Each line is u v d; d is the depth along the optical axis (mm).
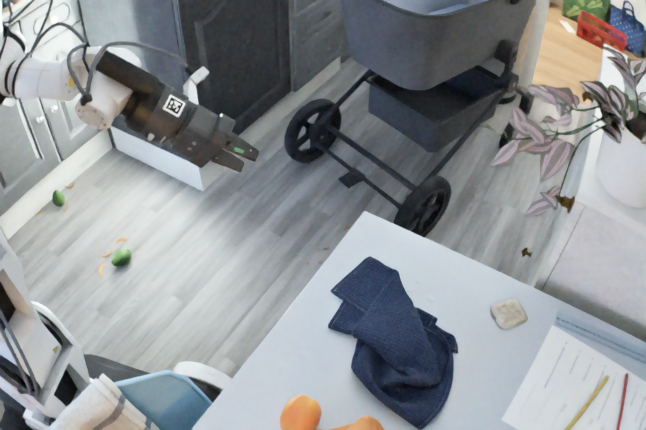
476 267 907
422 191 1701
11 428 1216
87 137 2108
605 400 709
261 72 2062
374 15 1486
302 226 1978
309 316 844
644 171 657
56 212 2039
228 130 772
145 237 1944
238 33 1818
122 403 686
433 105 2082
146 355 1606
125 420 685
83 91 680
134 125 747
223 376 1375
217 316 1711
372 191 2103
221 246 1914
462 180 2148
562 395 727
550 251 895
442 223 1985
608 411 693
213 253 1892
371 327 795
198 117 769
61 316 1695
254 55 1967
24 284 795
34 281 1795
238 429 712
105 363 1396
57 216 2023
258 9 1853
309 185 2127
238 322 1696
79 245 1917
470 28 1509
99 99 695
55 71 722
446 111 2055
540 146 726
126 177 2175
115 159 2258
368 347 784
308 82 2497
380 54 1594
